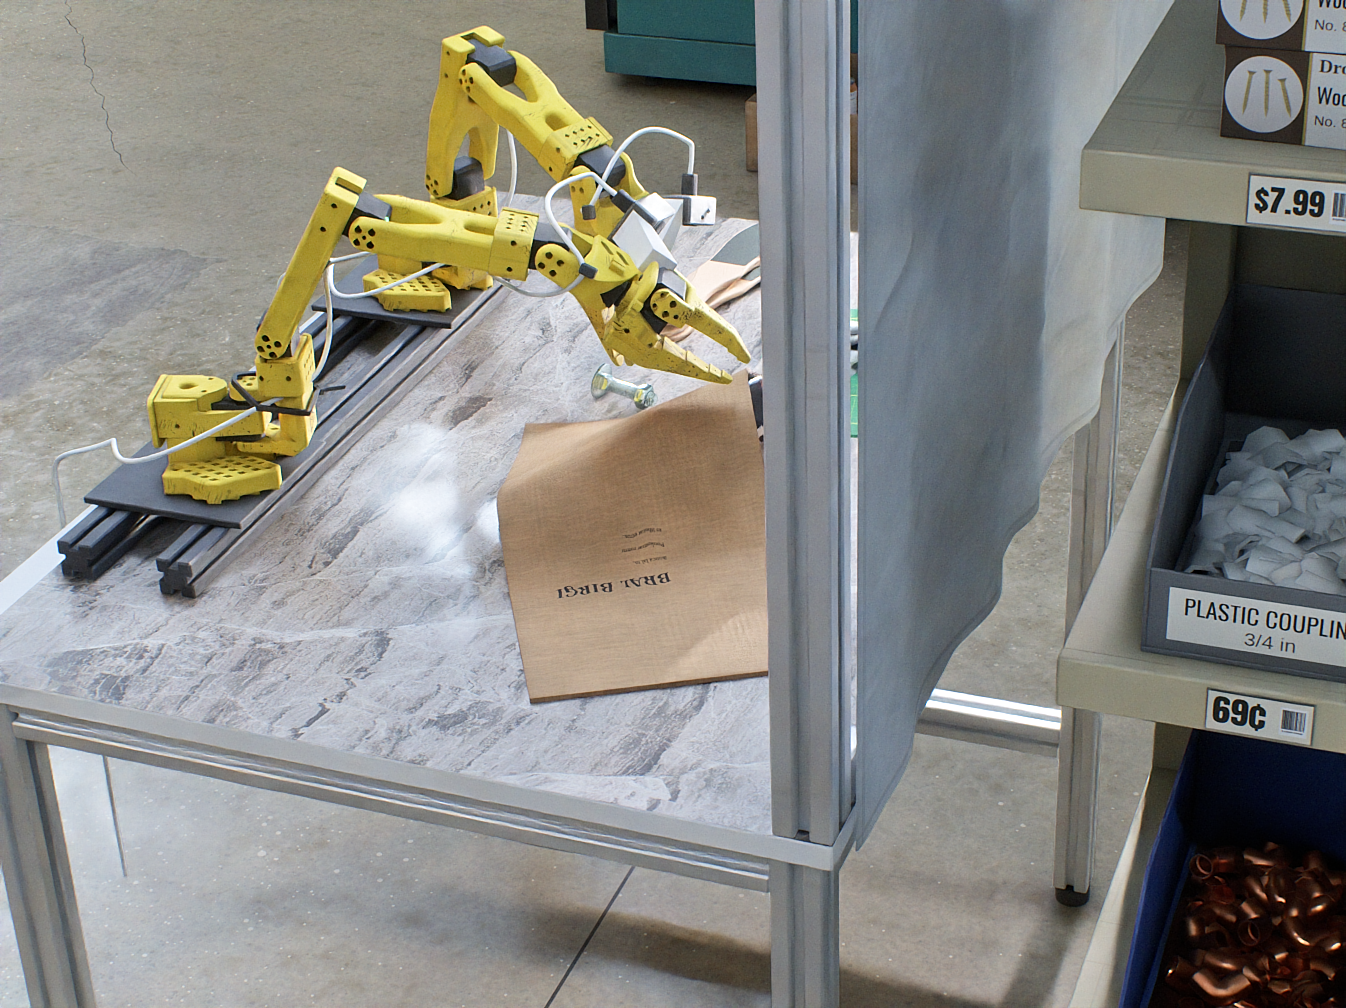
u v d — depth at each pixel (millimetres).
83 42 5219
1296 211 1302
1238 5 1300
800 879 1587
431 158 2094
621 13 4776
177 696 1717
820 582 1452
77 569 1857
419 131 4687
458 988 2531
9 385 3794
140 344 3906
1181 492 1541
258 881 2697
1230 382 1690
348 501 1952
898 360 1452
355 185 1816
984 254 1615
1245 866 1805
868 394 1399
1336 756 1798
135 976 2566
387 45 5132
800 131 1331
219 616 1808
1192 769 1813
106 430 3651
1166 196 1325
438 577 1845
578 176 1874
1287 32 1298
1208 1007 1705
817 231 1345
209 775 1725
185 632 1790
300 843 2755
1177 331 3814
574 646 1747
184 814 2810
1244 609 1450
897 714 1571
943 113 1502
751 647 1738
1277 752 1814
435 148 2085
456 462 2003
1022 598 3151
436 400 2101
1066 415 1989
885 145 1362
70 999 1902
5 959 2597
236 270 4146
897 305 1433
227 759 1722
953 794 2791
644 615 1780
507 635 1771
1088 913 2600
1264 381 1681
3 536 3384
